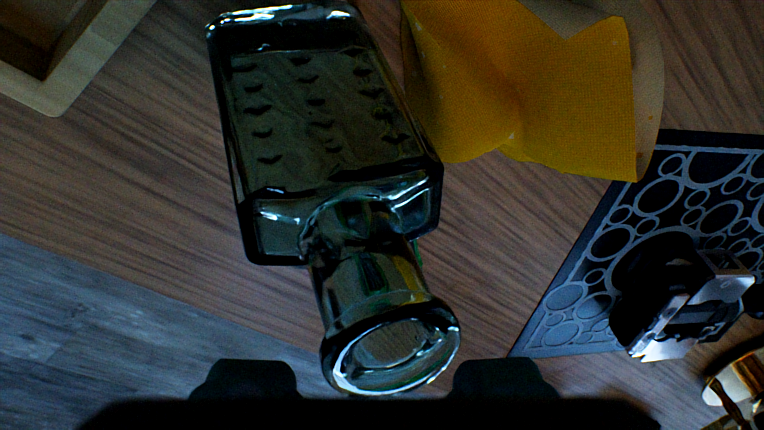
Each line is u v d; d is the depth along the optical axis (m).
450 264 0.286
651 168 0.278
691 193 0.298
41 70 0.162
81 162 0.202
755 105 0.270
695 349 0.412
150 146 0.205
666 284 0.311
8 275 1.411
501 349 0.347
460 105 0.189
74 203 0.212
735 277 0.308
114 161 0.205
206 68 0.192
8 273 1.408
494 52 0.207
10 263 1.391
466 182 0.254
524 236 0.287
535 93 0.206
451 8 0.195
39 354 1.602
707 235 0.325
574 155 0.208
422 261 0.280
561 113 0.203
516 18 0.200
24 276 1.425
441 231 0.270
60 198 0.209
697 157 0.282
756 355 0.420
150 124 0.200
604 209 0.289
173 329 1.674
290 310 0.278
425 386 0.352
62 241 0.221
